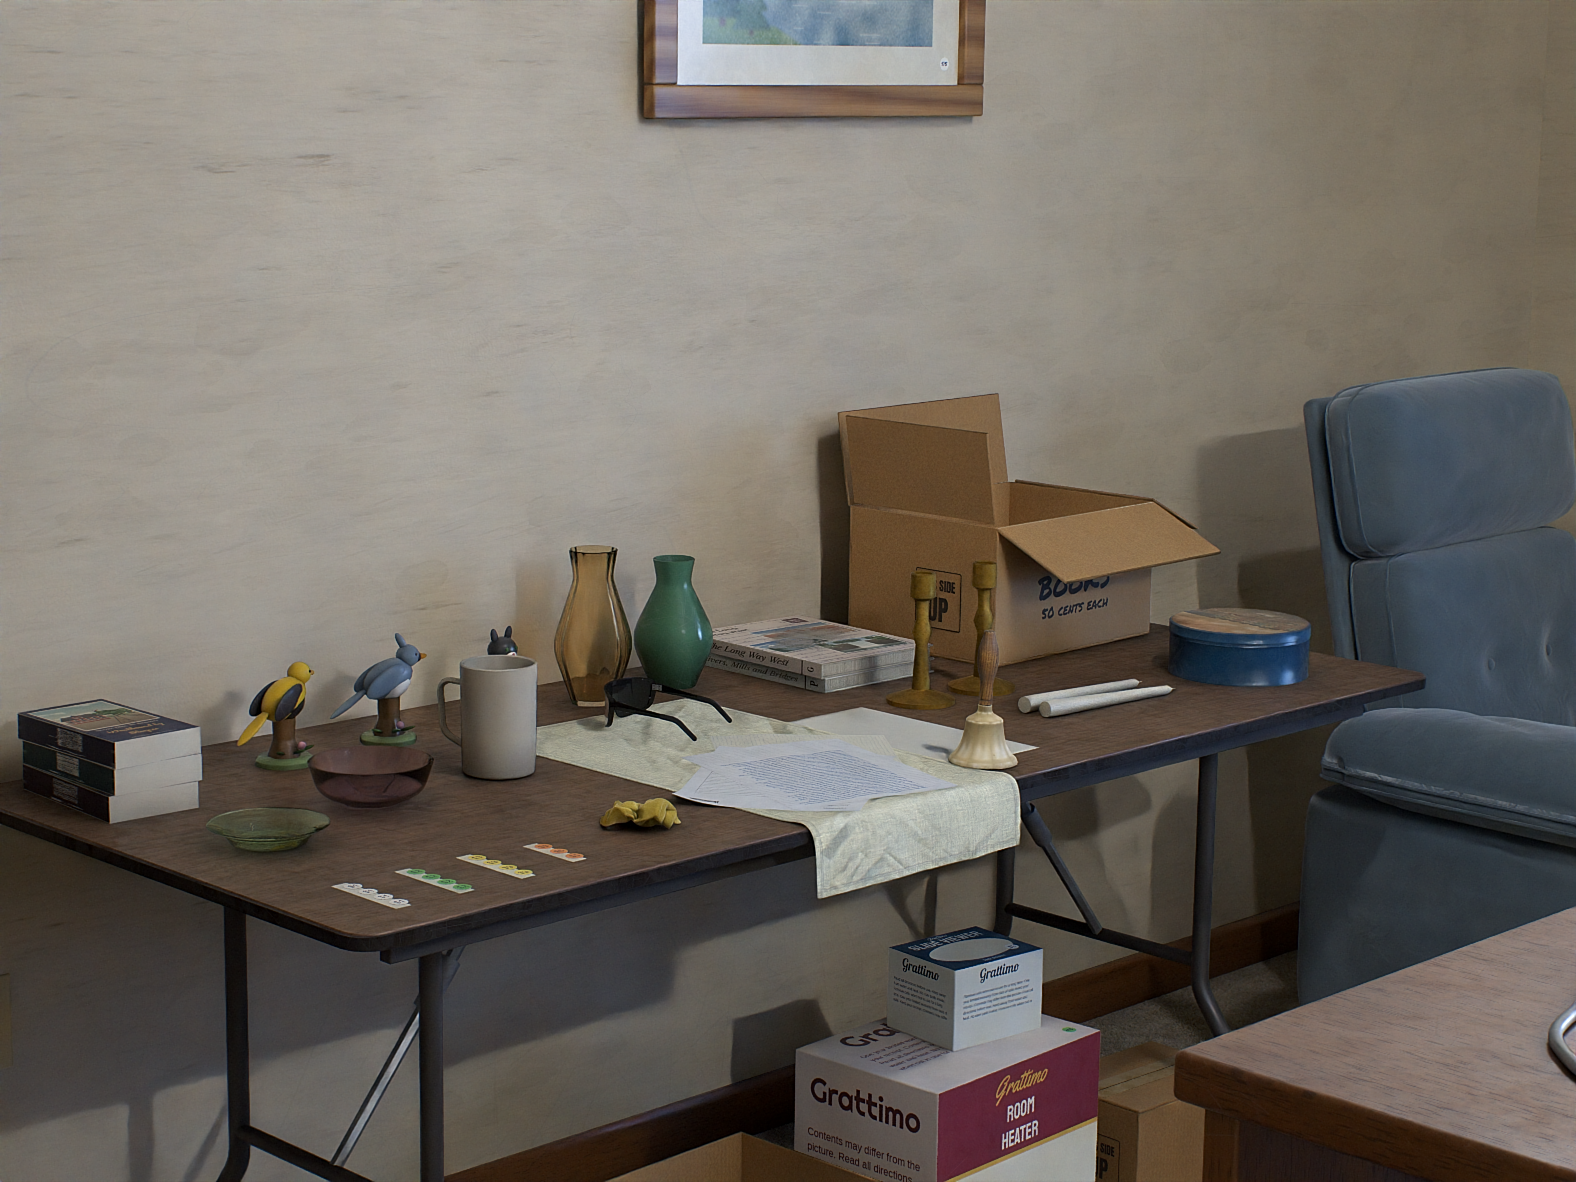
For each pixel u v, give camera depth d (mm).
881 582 4211
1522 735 4187
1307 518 5178
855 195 4271
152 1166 3637
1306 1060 1218
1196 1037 4838
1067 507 4417
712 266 4091
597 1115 4161
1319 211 5077
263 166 3550
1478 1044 1241
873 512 4205
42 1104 3513
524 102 3818
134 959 3577
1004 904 4372
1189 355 4876
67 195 3369
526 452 3901
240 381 3569
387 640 3782
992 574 3911
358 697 3576
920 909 4591
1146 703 3880
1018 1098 3823
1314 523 5195
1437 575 4490
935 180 4386
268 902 2933
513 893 2975
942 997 3851
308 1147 3805
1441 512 4483
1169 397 4854
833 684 3927
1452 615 4490
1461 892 4252
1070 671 4073
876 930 4525
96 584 3467
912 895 4573
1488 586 4551
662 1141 4243
